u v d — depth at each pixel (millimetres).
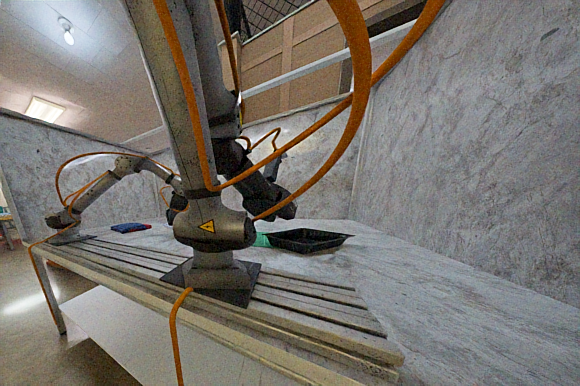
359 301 177
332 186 829
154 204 1528
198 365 534
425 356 143
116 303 889
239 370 511
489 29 290
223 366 526
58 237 536
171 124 145
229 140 256
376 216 607
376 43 478
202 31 160
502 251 254
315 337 147
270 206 335
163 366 537
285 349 157
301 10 872
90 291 1027
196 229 219
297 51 921
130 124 3047
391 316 190
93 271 369
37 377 681
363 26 77
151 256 359
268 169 354
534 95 231
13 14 1223
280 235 499
